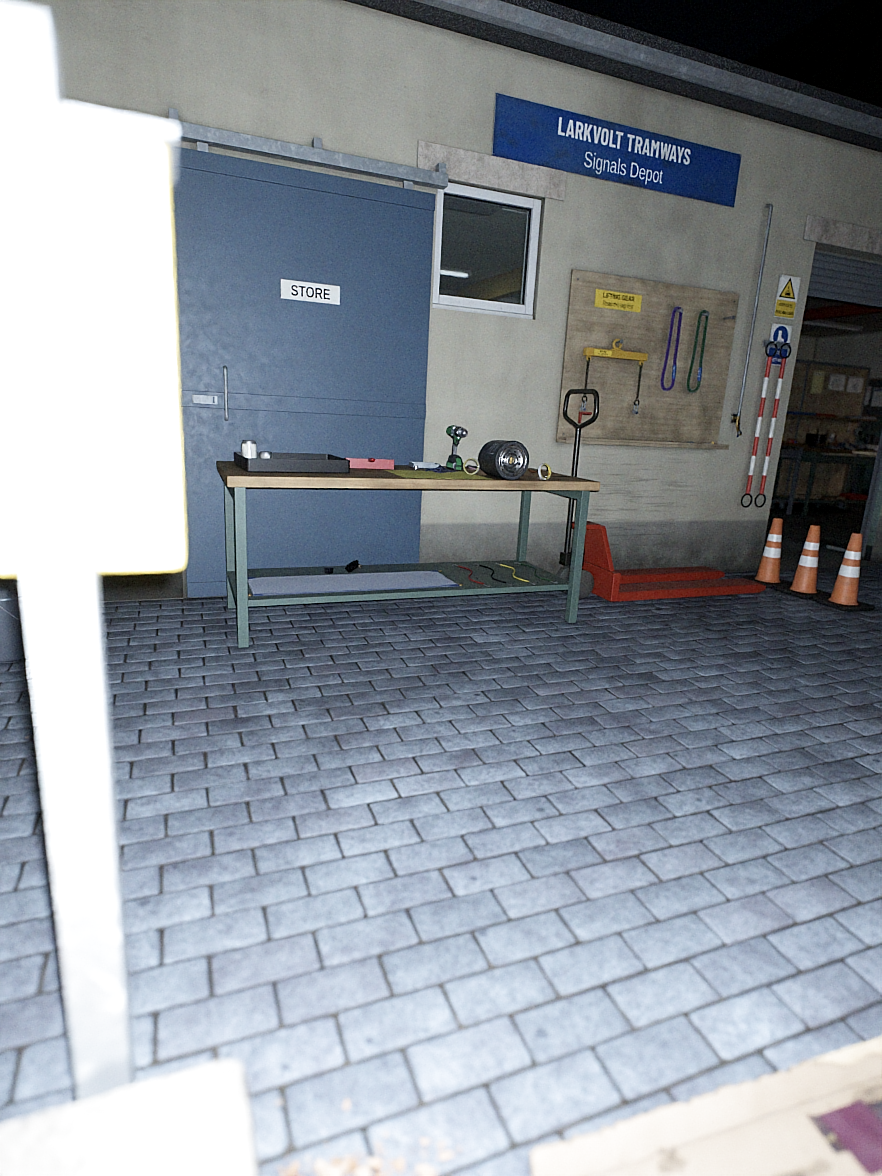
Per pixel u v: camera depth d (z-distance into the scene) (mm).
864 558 5867
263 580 3293
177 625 3206
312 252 3413
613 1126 1004
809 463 9341
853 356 11584
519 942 1398
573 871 1627
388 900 1496
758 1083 1081
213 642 3009
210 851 1625
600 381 4235
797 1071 1108
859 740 2408
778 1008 1274
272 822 1747
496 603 3881
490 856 1670
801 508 9444
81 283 675
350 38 3280
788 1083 1096
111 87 2986
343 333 3567
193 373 3350
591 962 1356
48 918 1392
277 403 3519
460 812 1837
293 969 1300
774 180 4362
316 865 1598
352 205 3428
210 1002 1219
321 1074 1105
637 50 3451
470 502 4132
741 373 4647
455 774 2030
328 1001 1234
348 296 3530
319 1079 1091
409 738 2235
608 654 3139
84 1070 826
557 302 4018
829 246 4695
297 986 1262
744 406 4728
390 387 3730
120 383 710
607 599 3956
